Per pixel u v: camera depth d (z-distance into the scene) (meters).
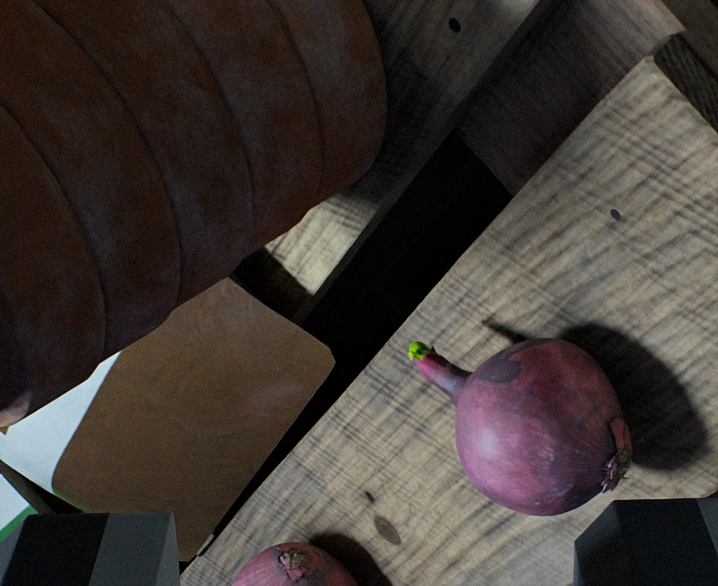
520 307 0.829
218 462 1.066
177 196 0.734
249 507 1.133
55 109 0.700
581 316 0.803
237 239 0.773
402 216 1.115
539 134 0.789
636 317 0.778
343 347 1.294
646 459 0.831
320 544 1.096
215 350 0.956
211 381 0.977
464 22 0.745
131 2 0.723
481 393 0.782
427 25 0.762
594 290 0.787
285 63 0.753
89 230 0.709
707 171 0.702
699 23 0.704
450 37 0.756
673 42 0.698
